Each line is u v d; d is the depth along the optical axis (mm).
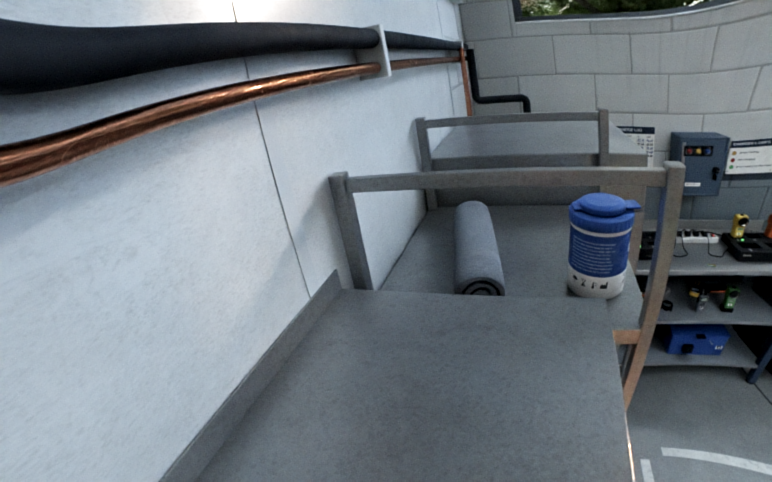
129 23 245
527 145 1006
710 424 1549
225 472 314
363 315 525
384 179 527
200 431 324
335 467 311
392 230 827
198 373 334
